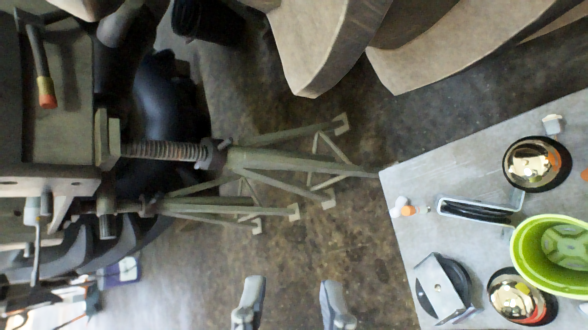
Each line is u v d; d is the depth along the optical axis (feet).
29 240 3.361
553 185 1.469
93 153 2.338
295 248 5.233
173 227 8.925
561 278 1.344
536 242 1.483
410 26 1.350
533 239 1.459
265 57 6.014
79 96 2.388
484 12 1.170
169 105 6.927
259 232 5.928
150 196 4.304
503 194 1.646
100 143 2.262
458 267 1.704
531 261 1.404
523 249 1.403
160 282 9.531
